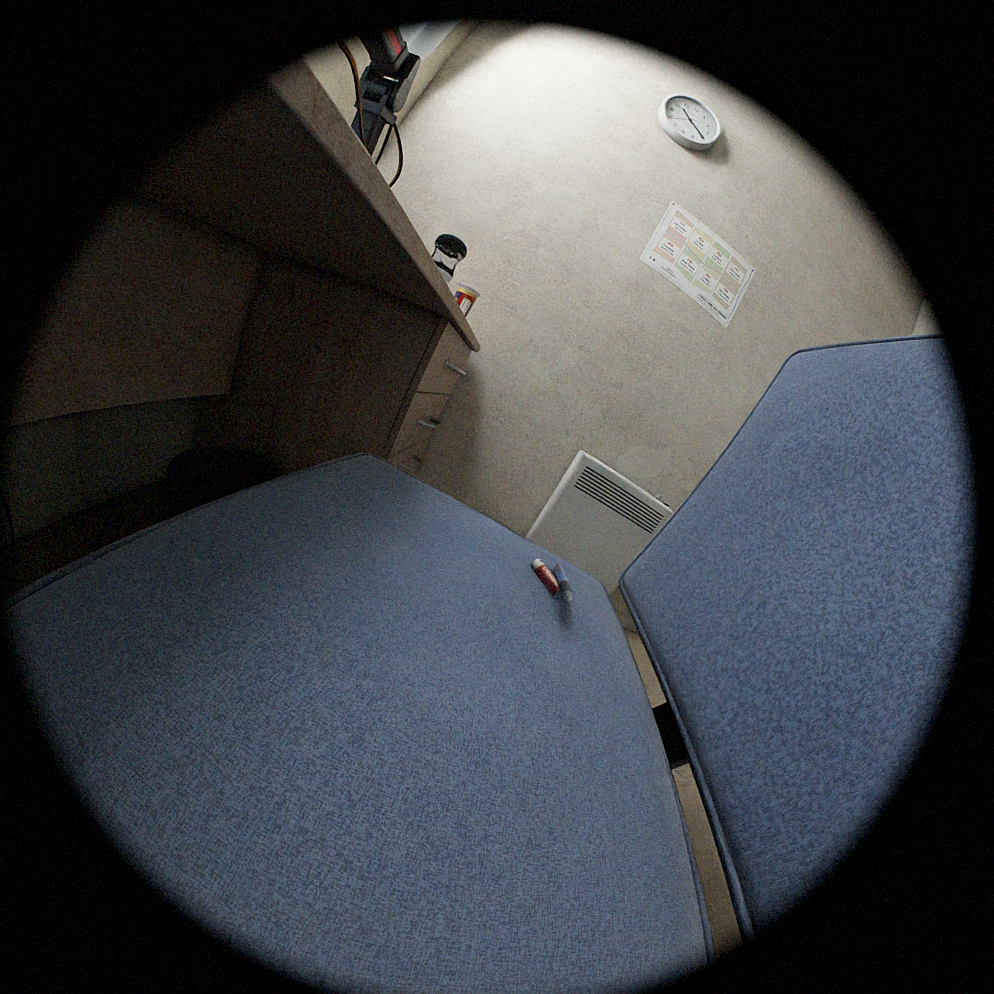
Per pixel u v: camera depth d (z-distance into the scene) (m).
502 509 1.167
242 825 0.057
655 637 0.276
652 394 0.948
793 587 0.160
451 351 0.698
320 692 0.111
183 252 0.307
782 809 0.087
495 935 0.058
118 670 0.066
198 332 0.445
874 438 0.131
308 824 0.068
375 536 0.252
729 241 0.680
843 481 0.153
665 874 0.094
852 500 0.141
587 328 0.887
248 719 0.086
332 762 0.089
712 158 0.546
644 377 0.929
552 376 0.963
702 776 0.149
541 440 1.052
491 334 0.924
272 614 0.131
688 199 0.643
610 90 0.484
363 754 0.098
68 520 0.364
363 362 0.590
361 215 0.183
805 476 0.190
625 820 0.120
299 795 0.074
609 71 0.440
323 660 0.126
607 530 1.072
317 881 0.055
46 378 0.185
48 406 0.205
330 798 0.078
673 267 0.760
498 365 0.964
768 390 0.280
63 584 0.071
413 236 0.233
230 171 0.124
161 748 0.059
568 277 0.824
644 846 0.108
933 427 0.083
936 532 0.074
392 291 0.494
